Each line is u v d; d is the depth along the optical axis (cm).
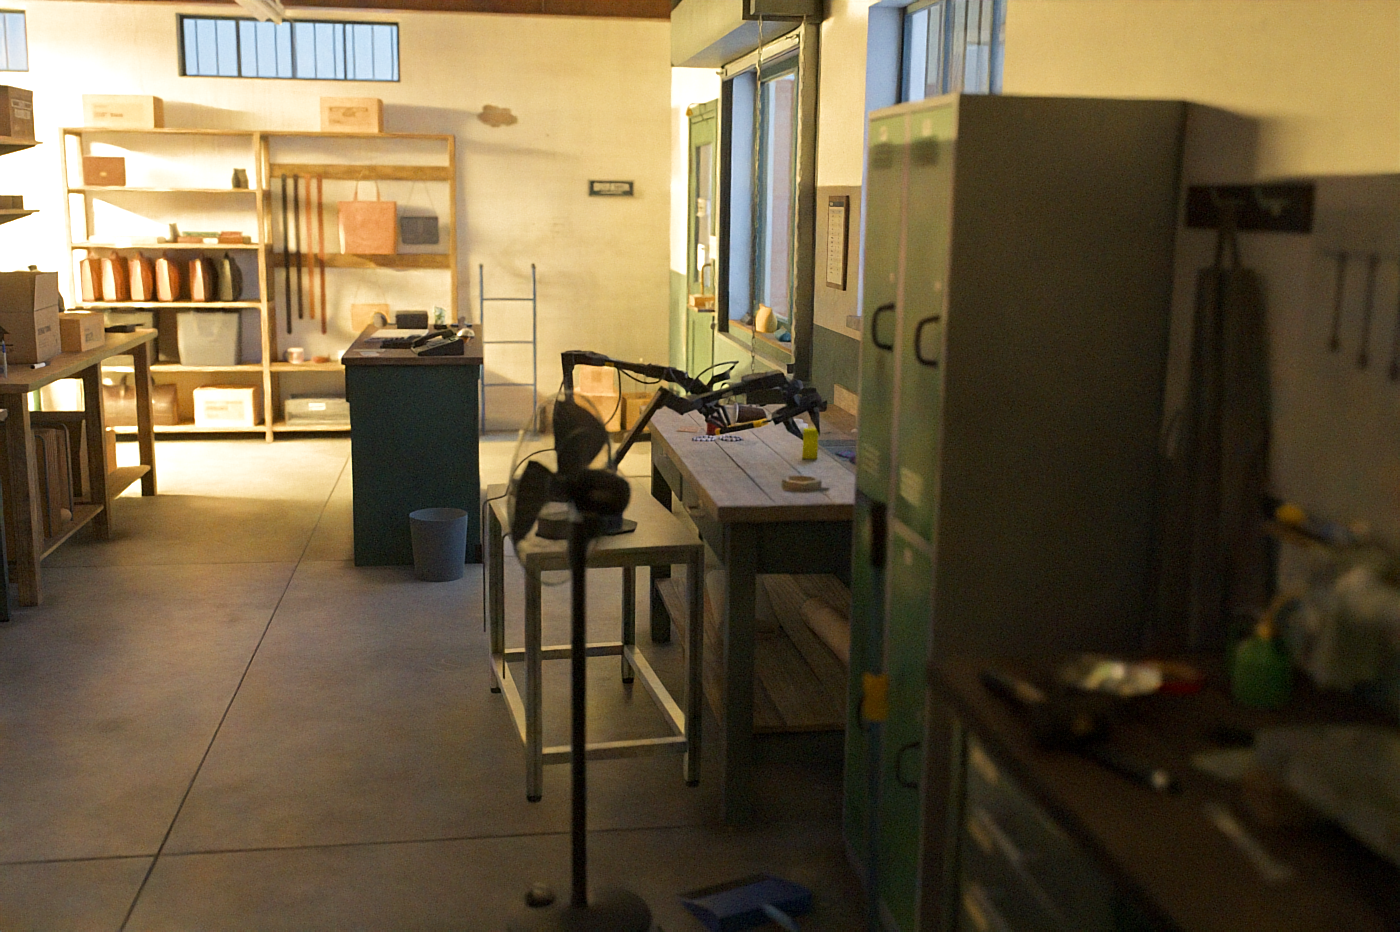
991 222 261.6
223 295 891.9
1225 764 182.8
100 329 656.8
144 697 449.9
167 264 882.6
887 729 306.3
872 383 314.0
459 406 605.1
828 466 397.4
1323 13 221.0
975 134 258.1
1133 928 170.5
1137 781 178.4
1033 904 195.4
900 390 293.3
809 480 369.6
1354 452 211.3
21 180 896.9
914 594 285.4
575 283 963.4
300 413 943.9
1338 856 158.7
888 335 301.2
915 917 288.3
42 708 439.0
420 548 586.5
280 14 811.4
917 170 279.9
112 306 919.6
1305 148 226.4
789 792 385.1
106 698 448.5
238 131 872.3
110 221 909.7
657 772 397.1
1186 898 148.5
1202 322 247.1
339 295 940.6
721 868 340.8
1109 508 276.1
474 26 922.0
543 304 962.6
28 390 527.7
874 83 480.1
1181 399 267.4
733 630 354.5
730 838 356.8
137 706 441.9
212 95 905.1
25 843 348.4
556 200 951.0
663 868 340.3
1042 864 192.0
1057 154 261.2
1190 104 262.5
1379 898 149.2
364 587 579.2
